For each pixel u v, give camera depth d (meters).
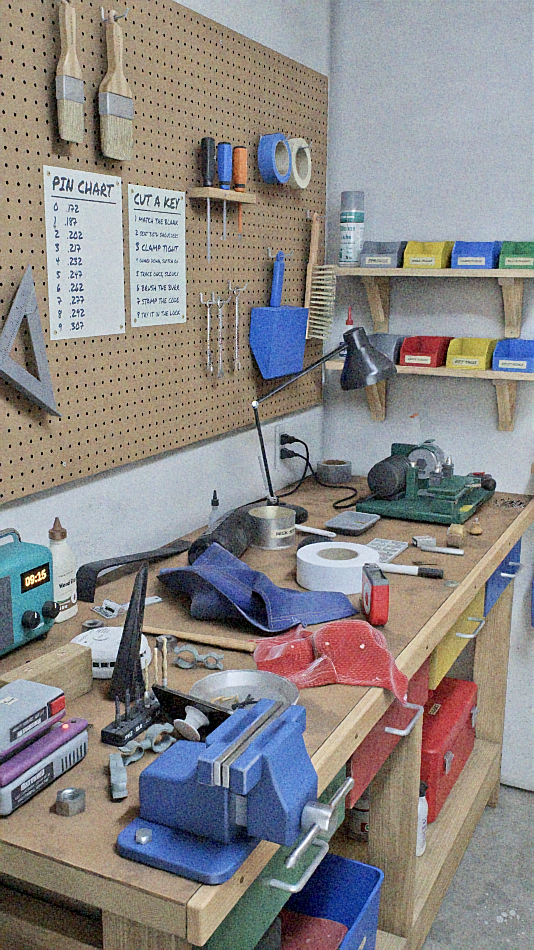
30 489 1.531
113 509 1.793
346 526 2.117
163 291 1.831
